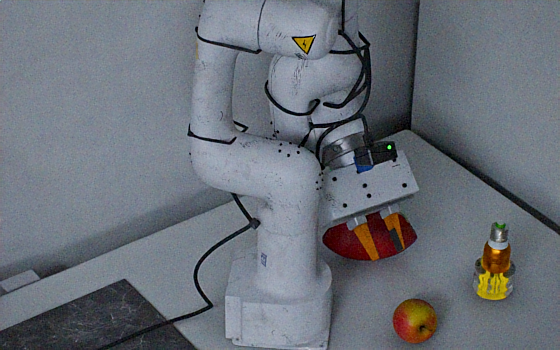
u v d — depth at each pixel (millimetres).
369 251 2027
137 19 2135
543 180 2298
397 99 2571
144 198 2316
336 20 1830
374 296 2107
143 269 2150
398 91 2562
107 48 2127
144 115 2233
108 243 2315
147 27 2154
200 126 1900
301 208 1909
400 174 2044
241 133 1932
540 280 2141
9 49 2022
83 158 2199
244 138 1920
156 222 2357
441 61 2410
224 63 1877
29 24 2022
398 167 2045
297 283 1981
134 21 2133
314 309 1992
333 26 1821
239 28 1832
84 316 2057
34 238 2215
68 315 2058
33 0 2007
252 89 2345
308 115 2017
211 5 1844
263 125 2400
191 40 2218
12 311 2066
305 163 1891
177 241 2205
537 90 2238
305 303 1976
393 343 2025
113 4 2095
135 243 2200
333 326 2053
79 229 2263
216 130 1908
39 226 2210
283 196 1897
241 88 2330
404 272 2153
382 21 2453
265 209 1938
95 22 2091
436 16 2380
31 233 2207
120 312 2066
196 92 1886
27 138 2116
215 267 2156
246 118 2368
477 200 2301
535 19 2187
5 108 2066
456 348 2018
